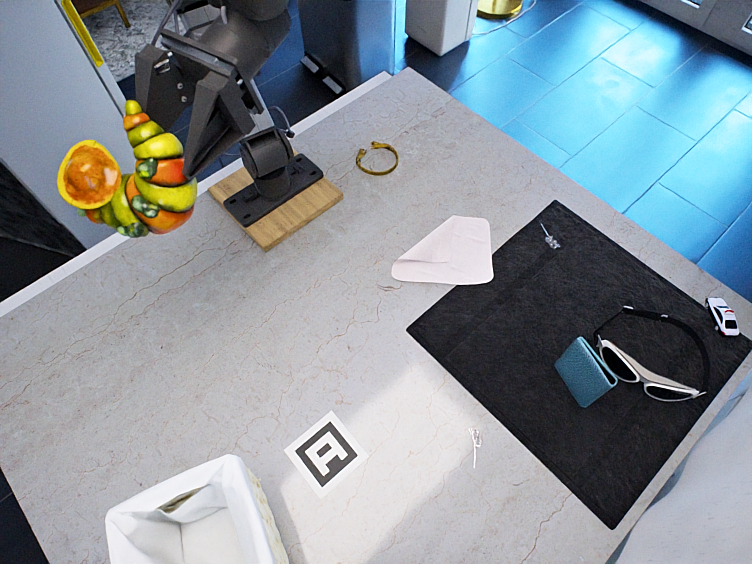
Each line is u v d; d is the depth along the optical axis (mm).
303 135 1053
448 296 856
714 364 794
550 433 740
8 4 1199
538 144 2050
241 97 521
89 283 873
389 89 1125
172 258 899
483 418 756
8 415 758
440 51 2291
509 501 698
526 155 1025
